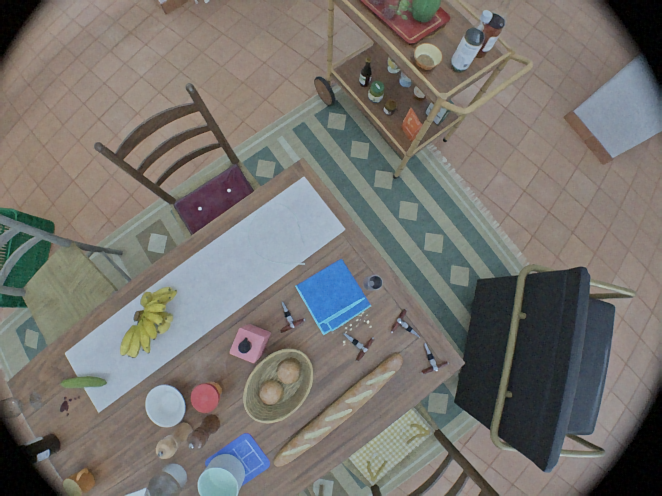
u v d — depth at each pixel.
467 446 1.624
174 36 2.085
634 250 1.812
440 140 1.936
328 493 1.582
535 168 1.906
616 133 1.706
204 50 2.061
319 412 0.971
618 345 1.709
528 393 1.023
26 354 1.701
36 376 0.981
